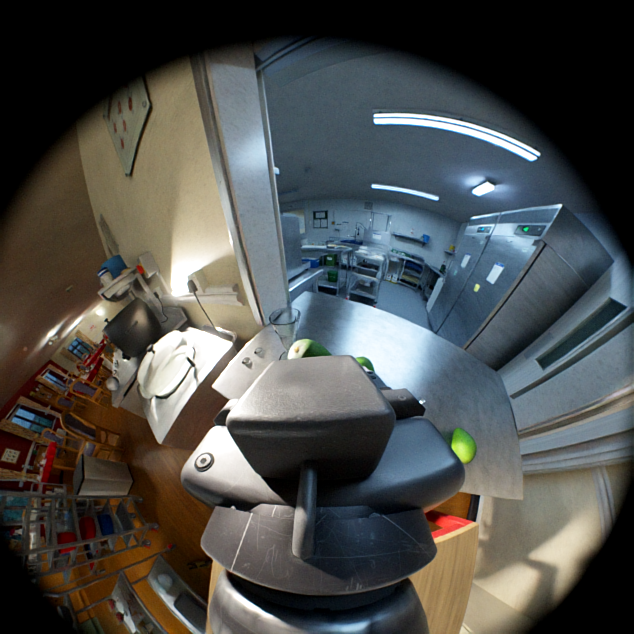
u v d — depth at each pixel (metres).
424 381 0.284
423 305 2.298
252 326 0.466
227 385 0.312
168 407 0.332
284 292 0.423
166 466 0.855
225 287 0.325
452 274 1.007
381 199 1.449
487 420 0.185
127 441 0.921
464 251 0.649
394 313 2.013
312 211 2.411
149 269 0.330
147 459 0.851
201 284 0.342
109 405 1.246
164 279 0.445
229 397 0.294
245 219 0.165
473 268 0.586
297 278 0.718
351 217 2.229
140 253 0.305
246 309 0.404
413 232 1.733
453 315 1.065
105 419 1.057
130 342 0.393
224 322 0.533
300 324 0.417
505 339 0.466
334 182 1.045
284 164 0.541
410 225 1.677
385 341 0.364
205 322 0.626
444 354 0.330
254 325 0.456
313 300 0.502
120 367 0.463
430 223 1.337
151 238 0.214
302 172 0.755
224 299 0.372
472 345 0.778
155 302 0.631
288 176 0.848
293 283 0.670
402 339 0.369
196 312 0.583
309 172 0.757
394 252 2.246
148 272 0.334
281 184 1.102
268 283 0.339
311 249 1.685
